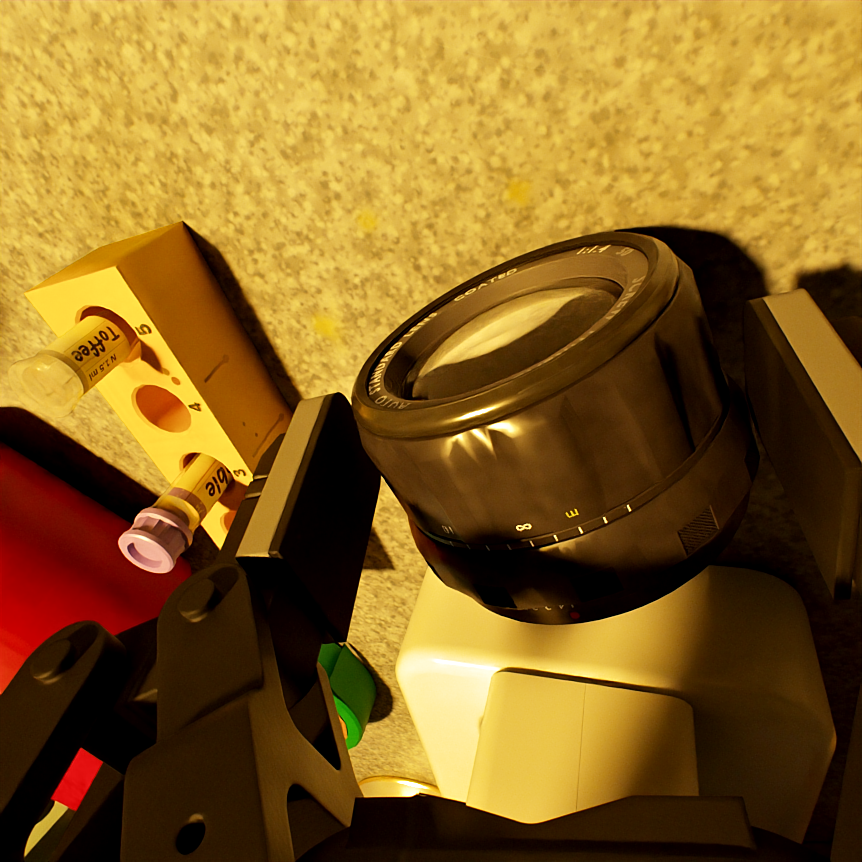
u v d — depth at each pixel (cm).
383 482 17.7
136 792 5.6
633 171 11.0
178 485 14.7
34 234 15.4
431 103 11.2
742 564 16.1
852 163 10.2
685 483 8.7
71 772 17.6
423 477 9.0
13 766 6.9
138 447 19.7
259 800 5.1
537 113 10.8
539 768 12.9
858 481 6.4
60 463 21.4
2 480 18.4
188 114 12.5
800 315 8.2
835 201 10.5
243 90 11.9
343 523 10.2
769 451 9.4
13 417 20.4
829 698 18.5
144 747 8.3
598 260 10.6
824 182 10.4
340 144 12.1
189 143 12.9
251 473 15.2
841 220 10.7
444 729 17.4
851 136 9.9
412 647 16.1
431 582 17.6
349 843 5.4
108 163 13.7
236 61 11.6
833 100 9.7
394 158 11.9
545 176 11.4
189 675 7.0
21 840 6.7
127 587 18.7
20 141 13.9
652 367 8.0
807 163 10.3
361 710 24.0
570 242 11.4
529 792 12.6
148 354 13.6
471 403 8.1
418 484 9.4
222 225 13.9
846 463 6.4
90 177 14.0
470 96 10.9
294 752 6.4
